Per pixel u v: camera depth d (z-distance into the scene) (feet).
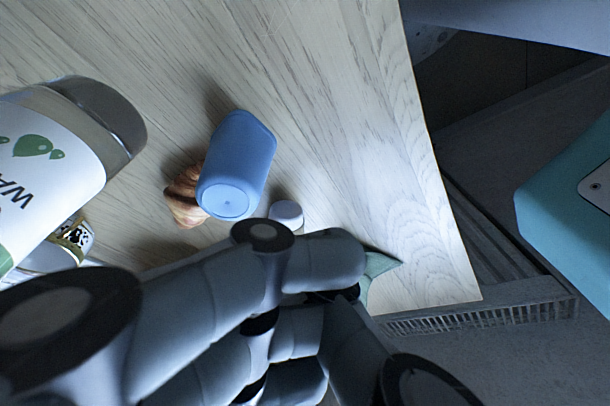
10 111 0.482
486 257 1.704
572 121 2.408
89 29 0.619
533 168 2.314
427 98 2.990
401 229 1.079
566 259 0.502
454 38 2.599
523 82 2.874
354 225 1.075
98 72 0.682
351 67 0.642
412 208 0.987
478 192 2.432
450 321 1.683
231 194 0.540
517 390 1.550
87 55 0.657
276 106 0.715
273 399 0.185
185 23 0.596
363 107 0.711
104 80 0.697
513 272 1.595
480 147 2.759
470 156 2.751
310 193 0.951
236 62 0.643
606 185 0.415
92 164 0.562
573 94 2.583
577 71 2.695
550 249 0.538
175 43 0.624
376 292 1.485
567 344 1.557
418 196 0.942
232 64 0.646
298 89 0.681
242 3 0.566
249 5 0.568
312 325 0.170
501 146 2.631
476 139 2.859
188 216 0.875
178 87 0.694
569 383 1.464
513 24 0.977
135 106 0.740
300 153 0.823
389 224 1.060
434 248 1.159
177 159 0.862
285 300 0.187
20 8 0.601
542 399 1.481
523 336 1.672
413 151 0.807
